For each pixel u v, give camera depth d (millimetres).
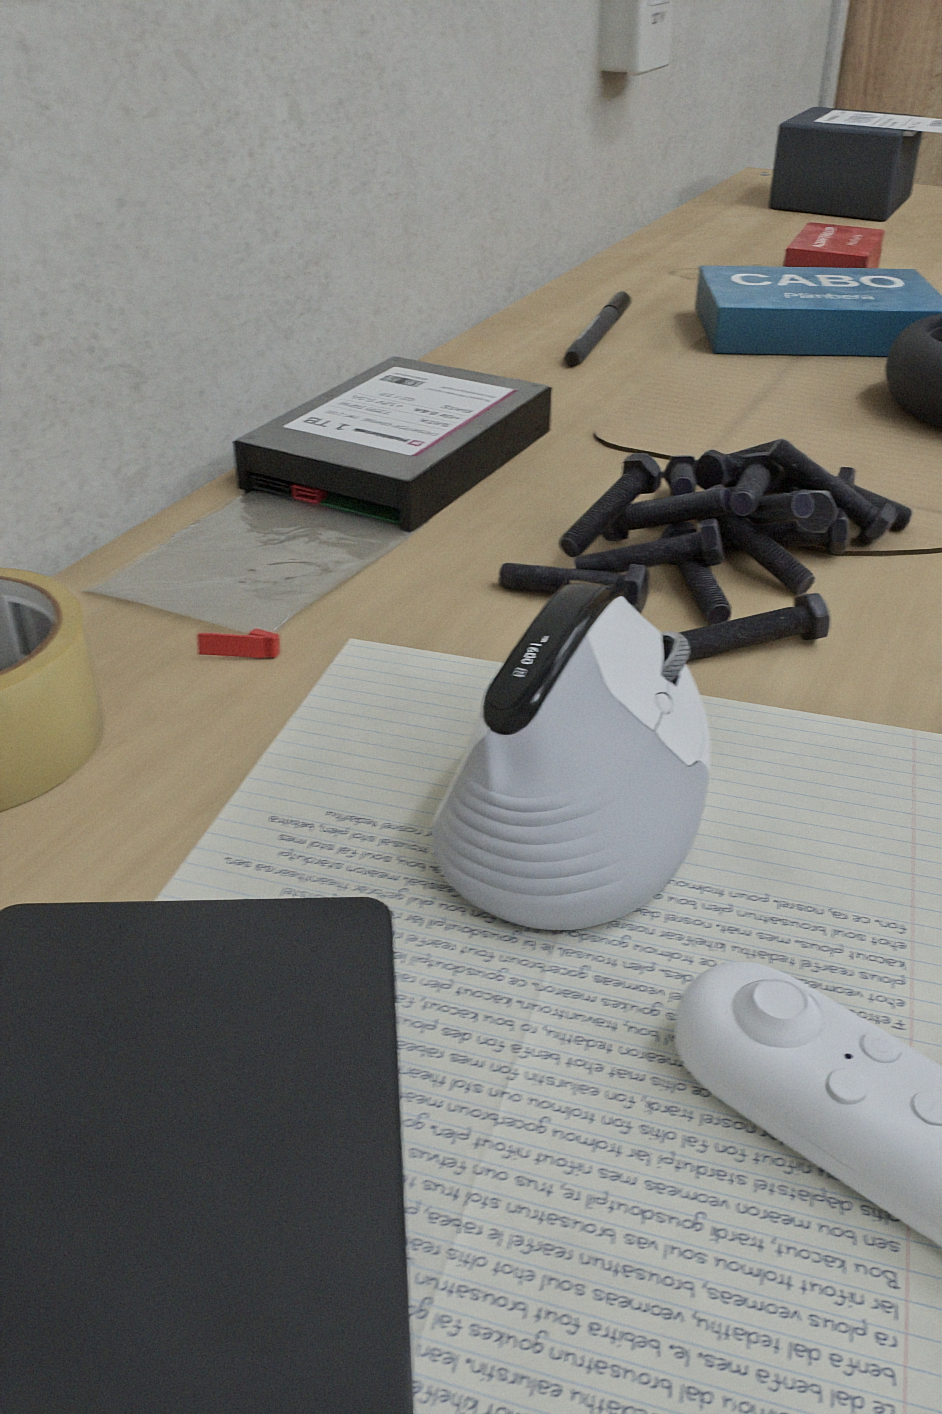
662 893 366
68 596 425
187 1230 265
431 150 745
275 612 505
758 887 368
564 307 864
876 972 339
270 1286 255
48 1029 309
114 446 565
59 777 408
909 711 446
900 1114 273
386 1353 245
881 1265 267
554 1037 320
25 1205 268
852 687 459
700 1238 272
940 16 1492
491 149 812
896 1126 271
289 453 580
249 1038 310
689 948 347
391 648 481
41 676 387
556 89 874
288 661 474
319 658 476
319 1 611
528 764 345
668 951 346
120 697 453
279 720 441
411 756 422
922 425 672
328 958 335
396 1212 271
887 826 391
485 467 614
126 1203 270
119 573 534
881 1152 269
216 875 372
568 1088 307
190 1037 310
